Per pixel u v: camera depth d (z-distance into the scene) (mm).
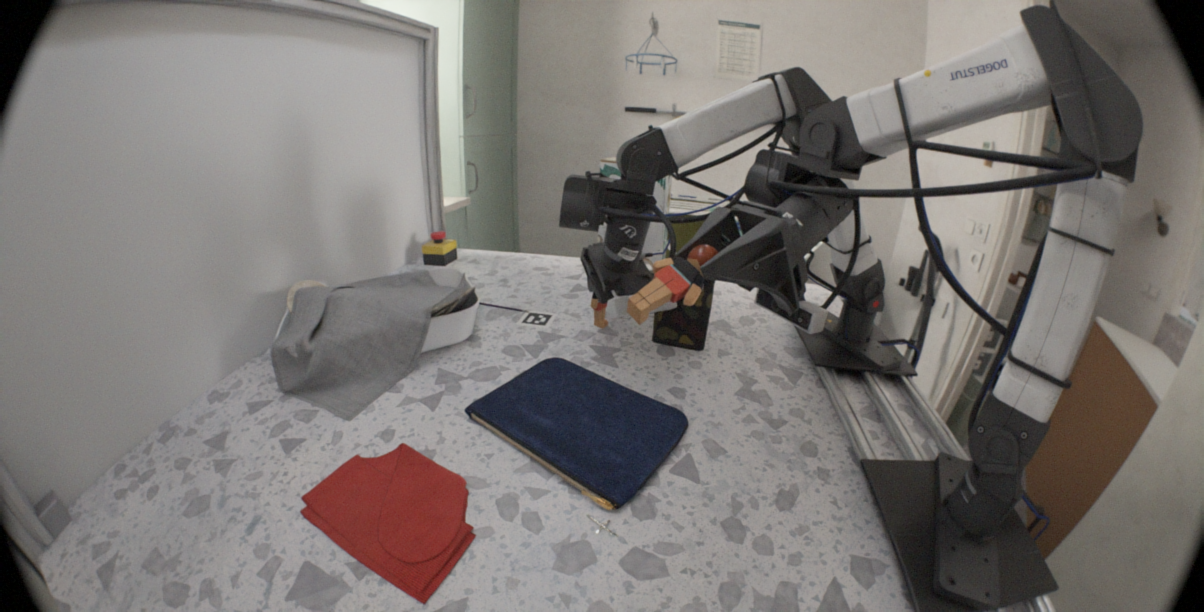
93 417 237
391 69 753
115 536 186
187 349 399
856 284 542
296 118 540
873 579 265
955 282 280
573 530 330
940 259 285
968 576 213
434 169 967
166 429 344
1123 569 286
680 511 352
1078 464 783
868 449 392
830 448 425
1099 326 930
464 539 308
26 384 139
